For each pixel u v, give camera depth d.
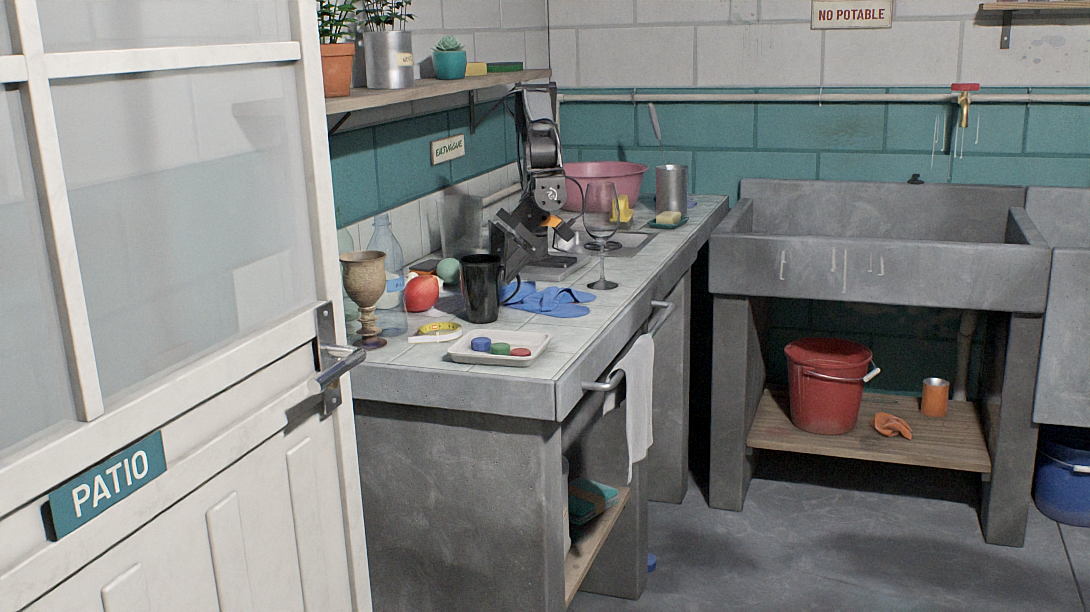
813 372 2.734
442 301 2.028
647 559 2.478
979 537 2.663
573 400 1.618
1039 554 2.567
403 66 1.982
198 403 1.039
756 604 2.391
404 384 1.646
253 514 1.165
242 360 1.109
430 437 1.686
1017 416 2.502
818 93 2.999
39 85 0.814
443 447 1.683
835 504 2.873
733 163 3.146
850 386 2.759
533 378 1.574
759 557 2.602
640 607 2.395
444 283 2.174
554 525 1.704
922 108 2.910
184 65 0.989
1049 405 2.434
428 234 2.450
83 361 0.882
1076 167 2.816
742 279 2.609
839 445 2.746
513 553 1.696
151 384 0.988
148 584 0.993
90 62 0.868
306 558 1.277
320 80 1.227
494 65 2.558
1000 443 2.536
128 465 0.939
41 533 0.855
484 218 2.788
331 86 1.758
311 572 1.291
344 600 1.393
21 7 0.791
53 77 0.829
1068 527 2.697
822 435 2.816
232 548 1.120
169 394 0.992
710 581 2.497
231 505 1.113
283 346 1.187
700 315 3.328
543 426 1.611
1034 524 2.720
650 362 1.862
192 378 1.026
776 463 3.153
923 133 2.929
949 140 2.910
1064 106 2.781
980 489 2.809
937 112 2.900
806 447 2.755
